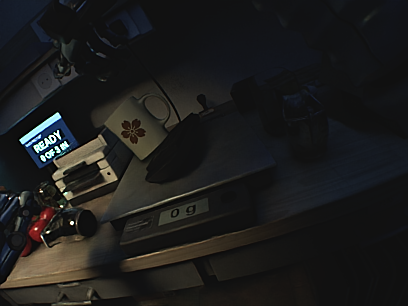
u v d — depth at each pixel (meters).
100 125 1.006
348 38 0.066
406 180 0.181
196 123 0.472
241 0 0.604
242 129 0.428
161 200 0.375
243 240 0.298
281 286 0.829
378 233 0.256
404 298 0.450
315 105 0.302
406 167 0.182
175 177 0.414
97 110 0.972
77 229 0.466
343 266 0.569
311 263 0.673
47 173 1.179
